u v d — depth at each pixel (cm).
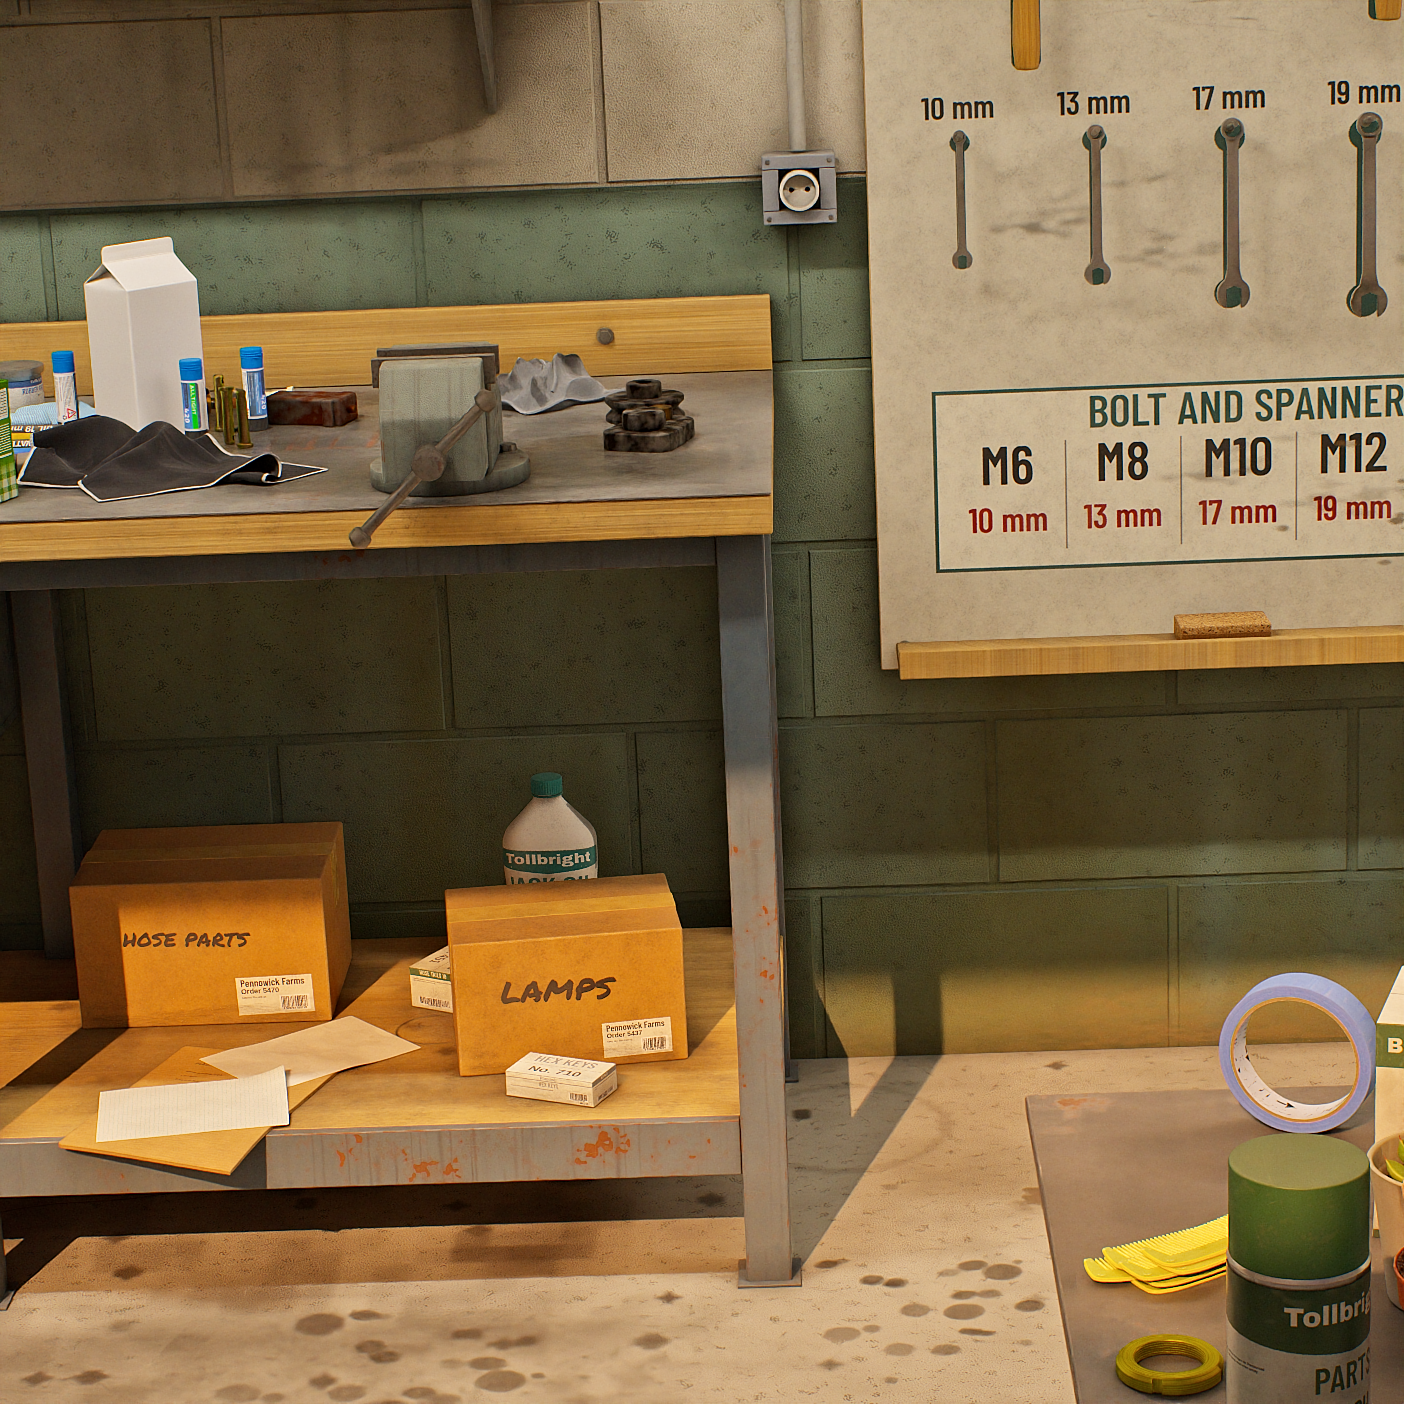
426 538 370.4
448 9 424.6
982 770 449.2
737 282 432.9
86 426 391.0
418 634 445.7
